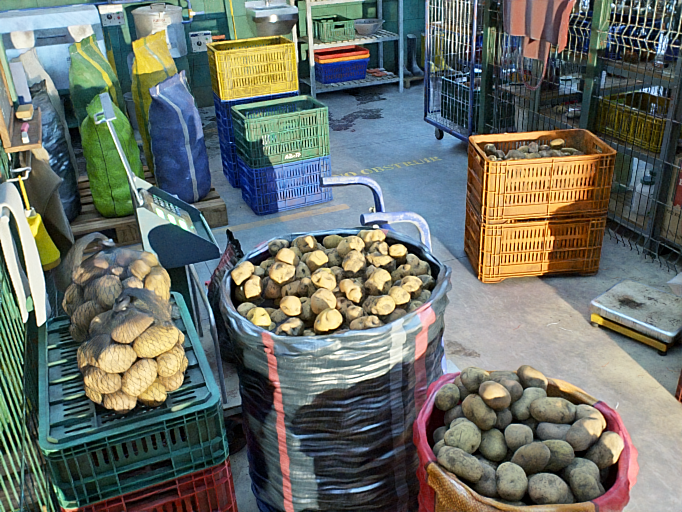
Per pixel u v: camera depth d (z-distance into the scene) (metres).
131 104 5.819
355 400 1.499
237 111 4.031
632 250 3.533
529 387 1.461
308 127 4.024
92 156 3.698
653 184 3.507
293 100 4.281
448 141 5.270
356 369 1.450
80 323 1.530
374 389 1.495
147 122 4.177
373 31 6.485
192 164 3.902
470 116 4.680
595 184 3.086
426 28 4.989
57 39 5.251
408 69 7.016
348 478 1.587
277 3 6.376
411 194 4.348
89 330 1.430
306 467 1.589
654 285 3.210
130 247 3.841
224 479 1.499
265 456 1.647
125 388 1.326
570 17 3.822
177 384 1.403
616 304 2.870
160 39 4.221
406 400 1.559
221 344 2.369
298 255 1.744
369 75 6.733
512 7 3.860
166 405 1.400
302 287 1.551
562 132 3.357
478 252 3.300
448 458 1.269
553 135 3.361
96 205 3.831
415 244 1.762
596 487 1.227
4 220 1.414
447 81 5.079
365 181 2.218
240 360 1.576
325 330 1.423
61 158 3.653
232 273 1.615
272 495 1.692
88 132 3.638
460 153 5.008
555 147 3.236
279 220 4.080
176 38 5.641
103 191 3.773
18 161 2.424
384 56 7.025
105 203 3.800
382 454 1.585
